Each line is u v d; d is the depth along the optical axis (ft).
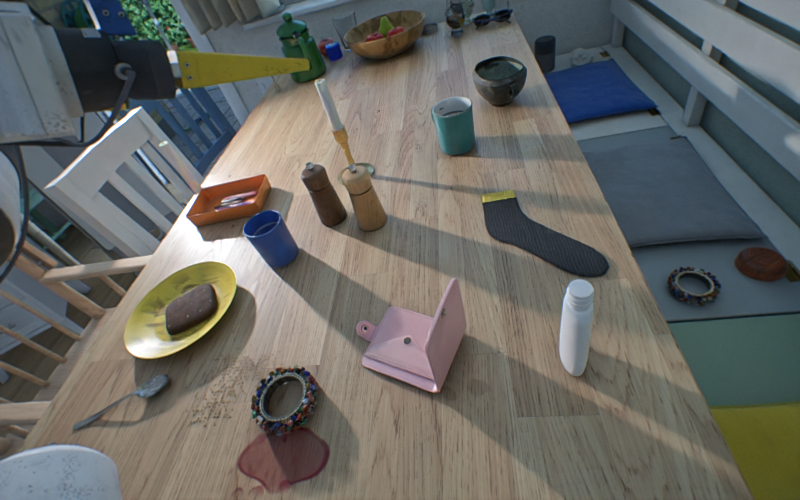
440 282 1.944
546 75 4.963
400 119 3.282
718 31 3.059
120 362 2.088
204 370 1.913
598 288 1.707
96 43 0.901
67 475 0.901
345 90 4.034
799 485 1.705
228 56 1.005
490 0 4.426
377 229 2.341
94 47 0.896
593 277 1.752
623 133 3.967
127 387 1.955
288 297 2.126
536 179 2.318
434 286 1.935
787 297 2.417
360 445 1.481
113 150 3.483
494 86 2.801
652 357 1.450
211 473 1.544
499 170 2.466
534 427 1.380
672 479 1.187
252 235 2.273
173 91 0.910
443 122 2.525
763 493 1.718
